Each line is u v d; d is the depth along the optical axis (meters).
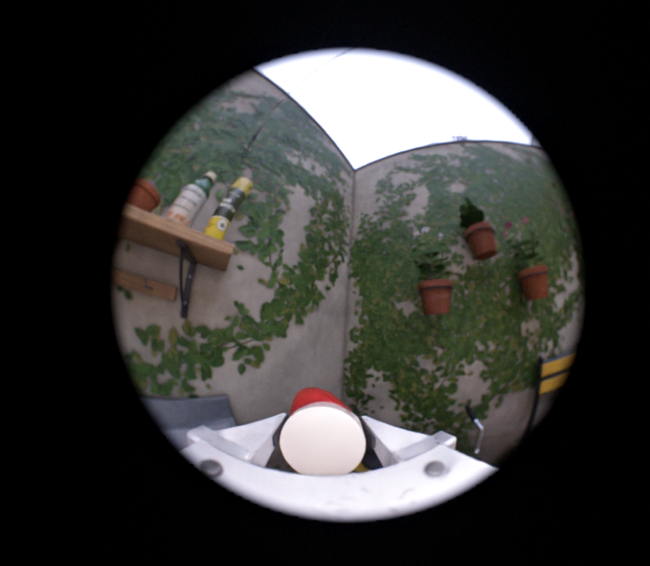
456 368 0.372
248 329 0.296
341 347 0.706
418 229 0.631
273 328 0.372
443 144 0.548
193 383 0.106
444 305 0.375
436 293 0.391
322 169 0.648
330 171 0.723
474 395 0.263
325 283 0.639
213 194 0.183
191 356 0.129
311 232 0.570
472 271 0.424
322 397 0.078
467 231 0.372
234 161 0.197
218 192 0.192
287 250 0.452
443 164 0.553
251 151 0.235
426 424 0.327
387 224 0.757
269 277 0.384
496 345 0.280
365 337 0.668
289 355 0.411
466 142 0.394
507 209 0.286
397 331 0.583
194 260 0.149
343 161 0.940
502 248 0.327
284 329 0.409
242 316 0.289
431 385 0.407
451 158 0.510
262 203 0.339
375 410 0.507
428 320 0.512
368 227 0.839
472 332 0.373
